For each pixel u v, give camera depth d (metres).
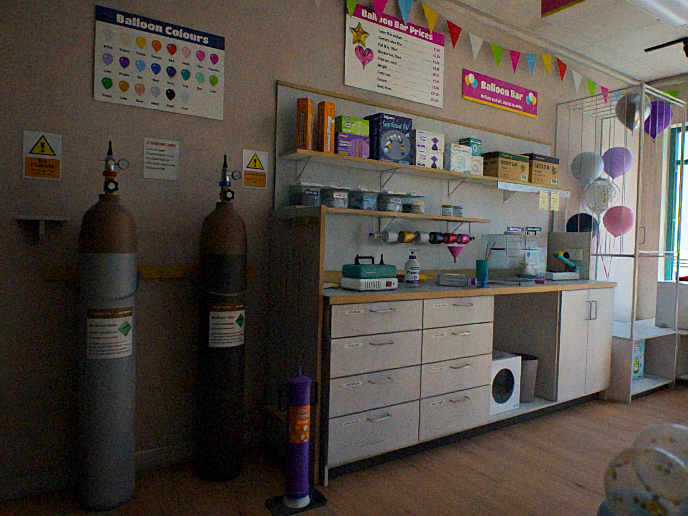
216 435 2.269
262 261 2.690
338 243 2.948
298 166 2.771
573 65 4.264
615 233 4.178
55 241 2.134
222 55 2.510
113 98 2.234
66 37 2.122
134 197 2.309
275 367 2.631
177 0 2.379
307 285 2.335
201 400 2.289
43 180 2.098
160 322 2.399
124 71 2.254
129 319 2.050
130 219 2.056
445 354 2.653
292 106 2.740
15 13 2.014
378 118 2.890
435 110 3.364
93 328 1.968
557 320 3.262
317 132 2.719
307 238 2.338
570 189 3.916
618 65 4.564
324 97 2.853
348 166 2.958
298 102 2.636
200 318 2.292
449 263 3.481
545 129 4.070
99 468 1.988
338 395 2.271
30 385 2.101
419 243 3.183
